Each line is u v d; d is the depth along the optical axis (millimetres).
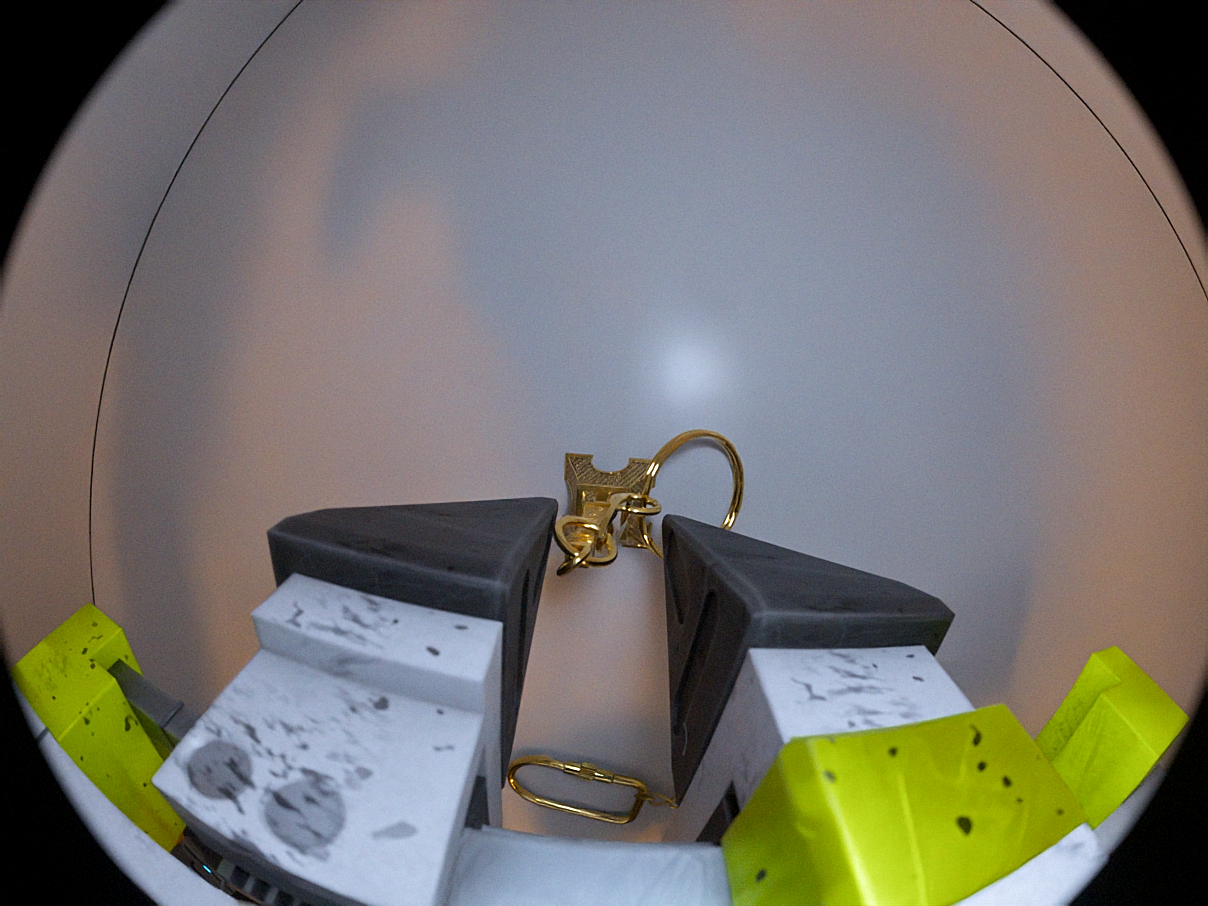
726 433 116
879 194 104
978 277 102
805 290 110
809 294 110
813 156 105
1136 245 85
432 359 122
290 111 118
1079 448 102
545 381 120
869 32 94
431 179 117
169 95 88
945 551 113
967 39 86
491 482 124
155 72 70
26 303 67
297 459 131
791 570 55
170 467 141
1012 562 110
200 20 68
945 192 100
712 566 57
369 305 123
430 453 125
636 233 113
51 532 123
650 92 107
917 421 110
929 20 88
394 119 115
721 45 102
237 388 132
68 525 140
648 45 105
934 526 112
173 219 130
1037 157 91
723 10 100
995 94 89
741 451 116
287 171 121
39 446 104
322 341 126
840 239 107
